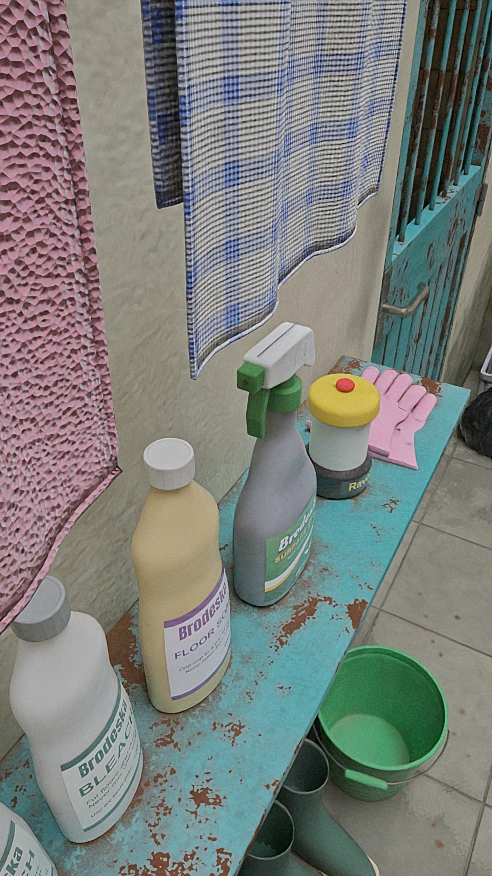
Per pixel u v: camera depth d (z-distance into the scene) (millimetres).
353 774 1236
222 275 243
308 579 617
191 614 441
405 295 1265
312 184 295
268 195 242
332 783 1436
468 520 2106
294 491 532
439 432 803
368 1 260
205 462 644
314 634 567
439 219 1333
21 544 175
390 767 1216
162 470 371
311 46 252
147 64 183
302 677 533
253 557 543
